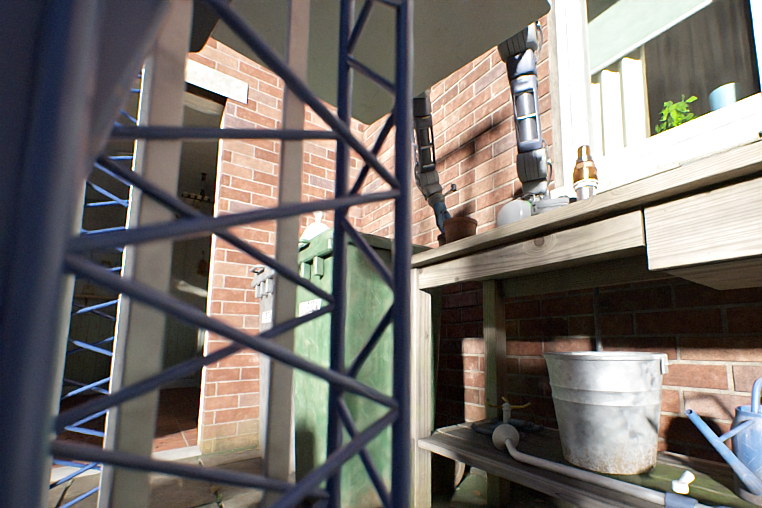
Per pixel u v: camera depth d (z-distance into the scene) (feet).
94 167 11.577
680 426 3.235
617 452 2.479
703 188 1.801
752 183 1.638
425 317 3.624
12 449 0.240
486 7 1.748
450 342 5.734
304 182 7.729
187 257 15.967
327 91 2.325
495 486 4.111
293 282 0.596
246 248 0.535
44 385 0.255
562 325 4.223
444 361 5.821
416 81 2.241
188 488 4.686
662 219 1.917
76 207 0.281
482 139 5.517
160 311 0.315
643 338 3.528
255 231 6.997
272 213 0.395
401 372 0.519
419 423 3.451
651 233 1.954
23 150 0.264
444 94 6.370
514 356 4.748
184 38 0.504
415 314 3.552
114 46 0.335
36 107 0.267
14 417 0.242
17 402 0.244
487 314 4.404
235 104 6.985
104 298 13.839
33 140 0.264
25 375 0.247
